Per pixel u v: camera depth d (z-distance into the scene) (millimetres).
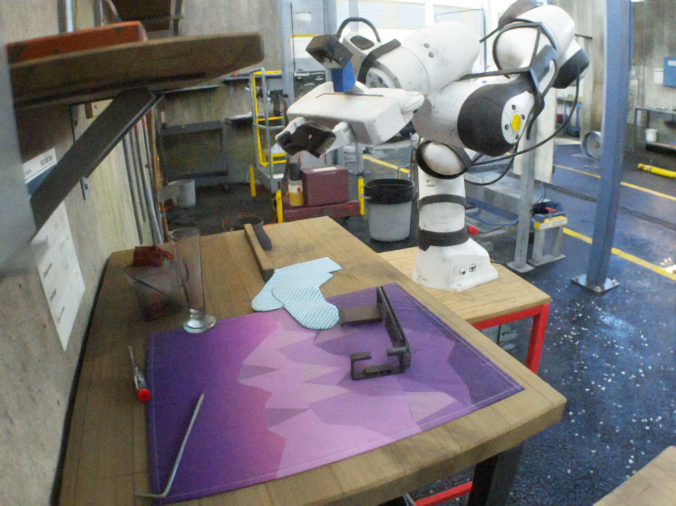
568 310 2314
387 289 774
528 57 607
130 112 320
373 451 430
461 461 428
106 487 372
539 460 1363
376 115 458
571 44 774
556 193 4661
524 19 660
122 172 1547
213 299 769
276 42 5401
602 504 325
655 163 6409
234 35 246
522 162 2659
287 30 3370
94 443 430
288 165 3888
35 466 344
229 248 1006
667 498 315
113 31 261
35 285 477
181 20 4874
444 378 534
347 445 437
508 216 3291
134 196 1144
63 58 211
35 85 209
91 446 425
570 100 8770
